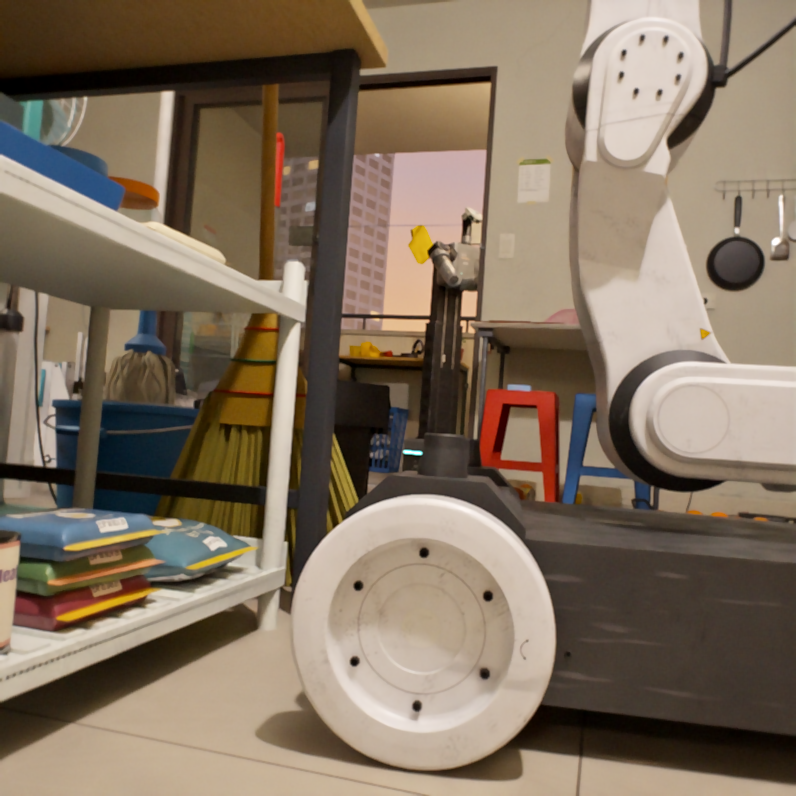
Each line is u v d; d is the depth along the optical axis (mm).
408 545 572
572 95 789
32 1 962
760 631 573
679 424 710
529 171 3583
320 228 1017
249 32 1000
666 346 764
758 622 573
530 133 3595
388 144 5635
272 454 922
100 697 654
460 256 4352
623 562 591
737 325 3285
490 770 562
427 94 4776
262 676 739
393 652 571
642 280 772
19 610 589
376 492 625
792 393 696
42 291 915
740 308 3286
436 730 544
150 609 688
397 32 3818
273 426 924
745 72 3346
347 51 1023
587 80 770
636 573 589
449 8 3750
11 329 1522
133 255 679
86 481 996
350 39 1000
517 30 3646
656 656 583
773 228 3271
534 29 3623
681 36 740
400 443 5532
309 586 565
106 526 635
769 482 705
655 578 587
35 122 1553
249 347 1158
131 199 983
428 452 655
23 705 624
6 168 476
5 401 1516
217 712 638
